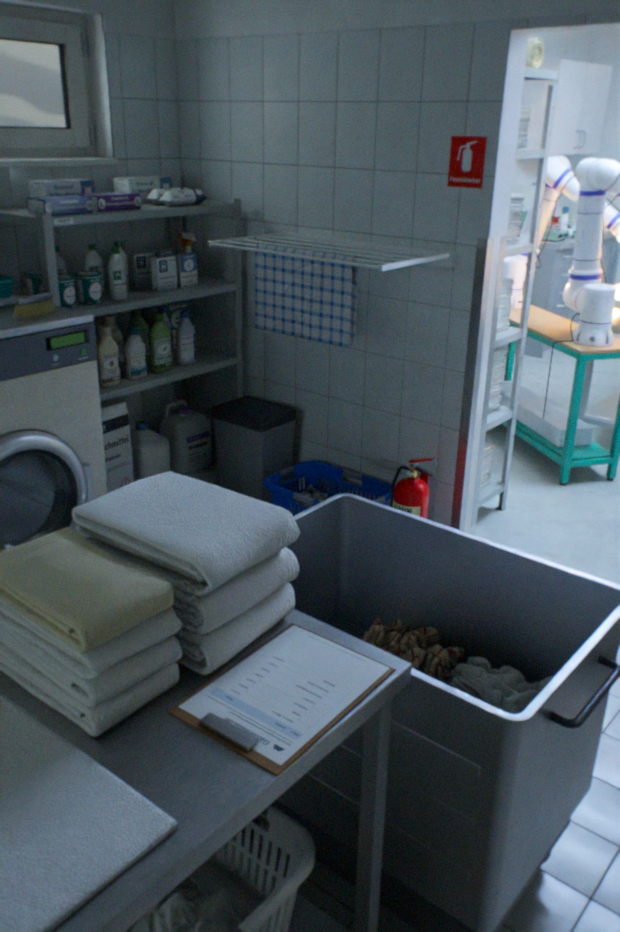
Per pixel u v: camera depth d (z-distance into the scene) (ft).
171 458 13.692
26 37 11.320
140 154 12.768
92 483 9.834
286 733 4.182
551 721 5.266
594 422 15.722
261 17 11.648
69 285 10.757
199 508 4.902
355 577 7.757
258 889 5.797
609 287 13.625
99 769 3.902
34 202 10.401
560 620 6.489
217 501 4.997
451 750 5.134
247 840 5.785
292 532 4.878
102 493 10.127
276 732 4.188
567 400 18.966
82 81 12.115
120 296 11.516
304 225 12.184
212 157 12.944
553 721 5.190
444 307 11.096
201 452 13.824
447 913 5.714
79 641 4.002
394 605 7.543
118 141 12.409
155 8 12.347
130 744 4.109
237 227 12.640
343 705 4.391
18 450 8.892
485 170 10.198
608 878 6.933
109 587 4.215
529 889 6.812
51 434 9.350
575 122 21.762
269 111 12.006
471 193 10.396
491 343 11.231
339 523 7.608
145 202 12.232
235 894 5.917
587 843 7.258
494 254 10.659
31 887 3.314
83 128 12.312
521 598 6.660
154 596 4.186
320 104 11.428
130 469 12.483
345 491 12.836
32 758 3.967
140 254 12.269
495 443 16.307
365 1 10.588
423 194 10.819
